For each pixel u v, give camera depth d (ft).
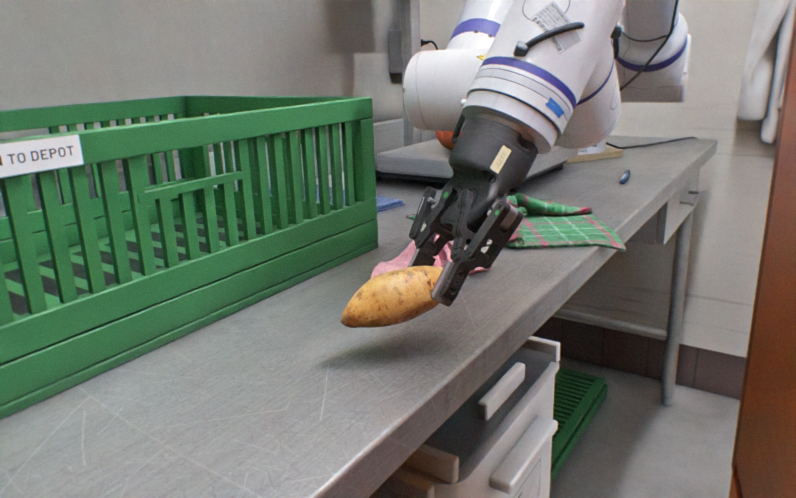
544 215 3.340
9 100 2.917
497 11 2.529
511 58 1.817
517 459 2.518
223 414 1.576
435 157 4.044
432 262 1.991
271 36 4.239
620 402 6.771
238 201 3.345
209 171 3.466
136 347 1.887
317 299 2.312
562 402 6.455
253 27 4.096
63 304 1.684
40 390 1.656
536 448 2.587
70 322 1.699
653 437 6.142
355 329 2.045
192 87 3.759
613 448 5.993
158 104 3.260
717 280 6.571
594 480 5.556
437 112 2.421
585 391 6.649
